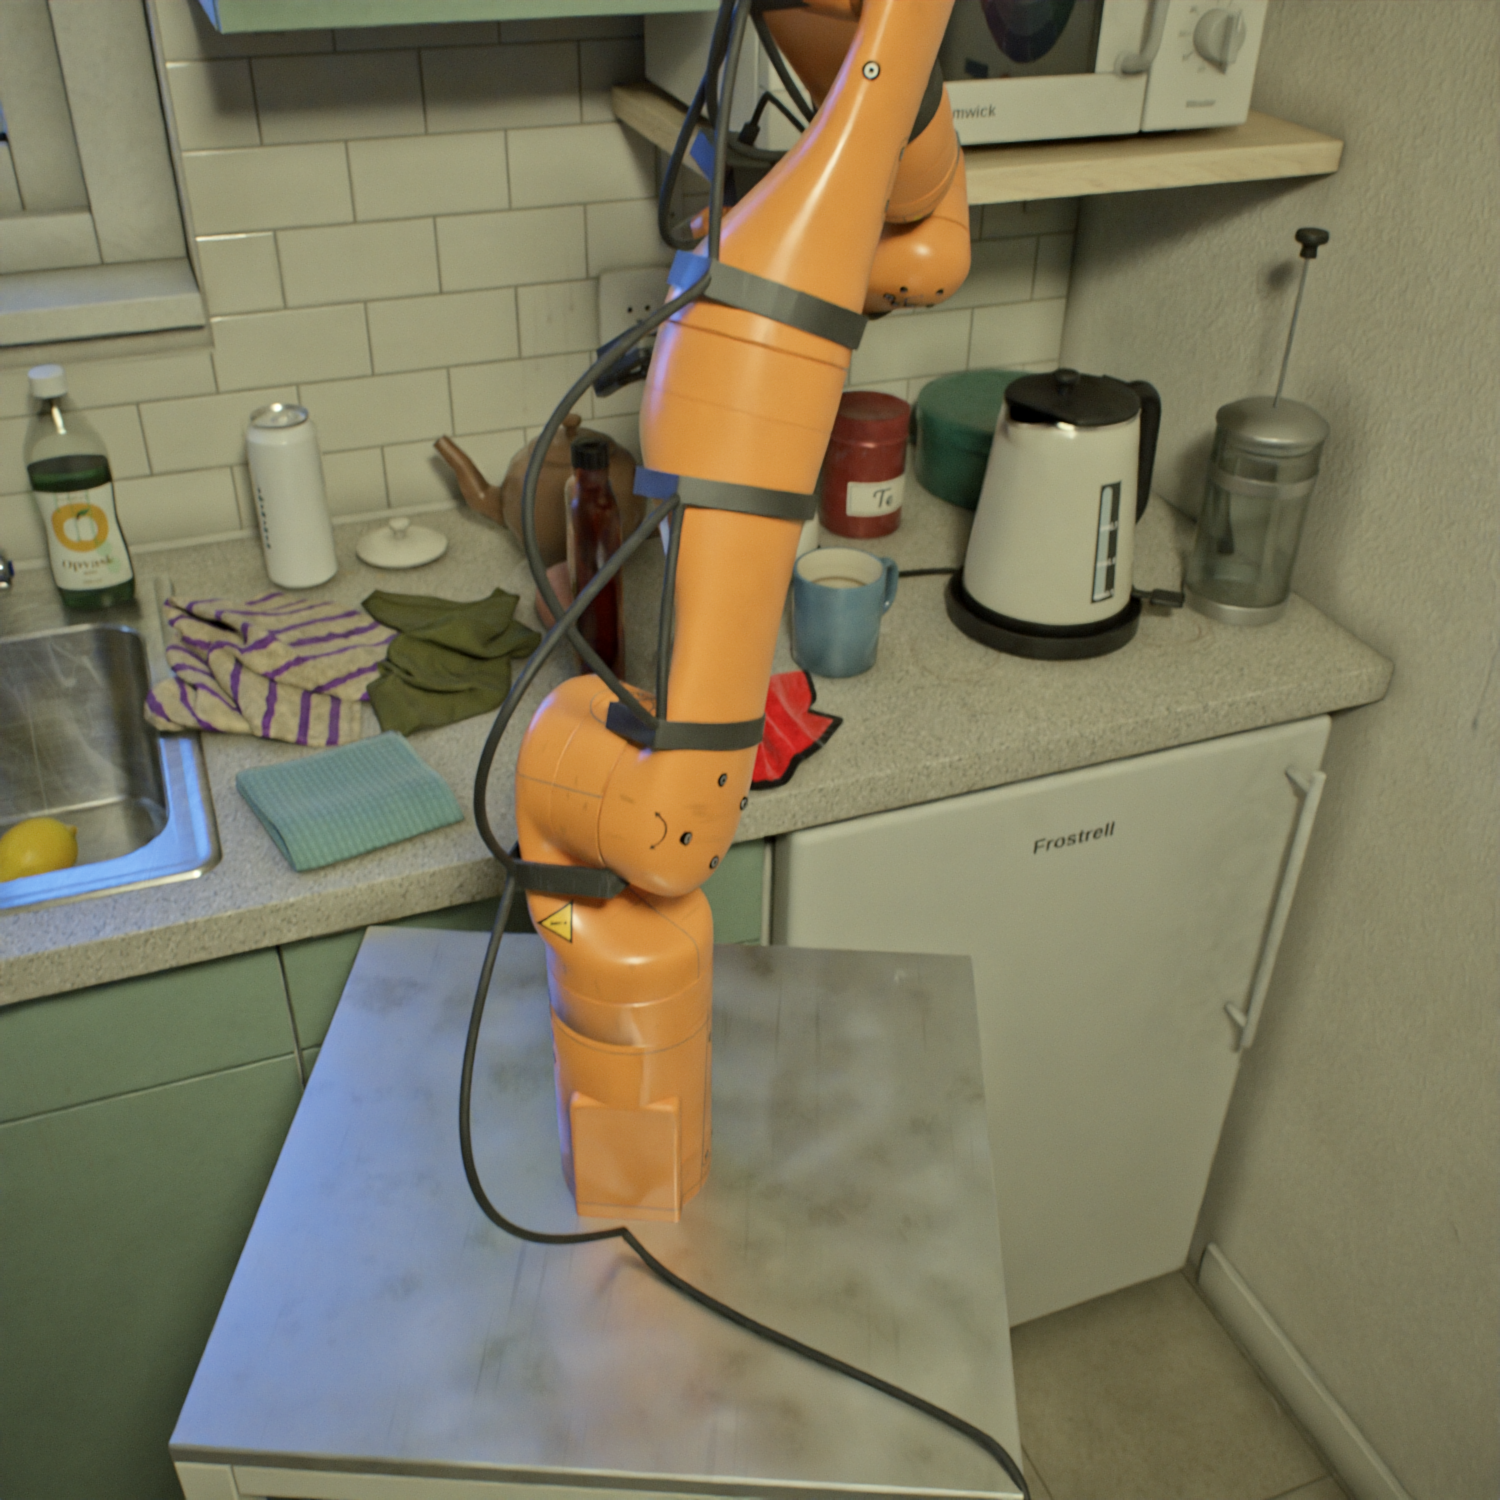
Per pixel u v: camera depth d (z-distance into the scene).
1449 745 1.384
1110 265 1.724
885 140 0.695
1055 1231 1.753
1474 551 1.314
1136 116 1.295
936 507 1.684
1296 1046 1.678
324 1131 0.978
